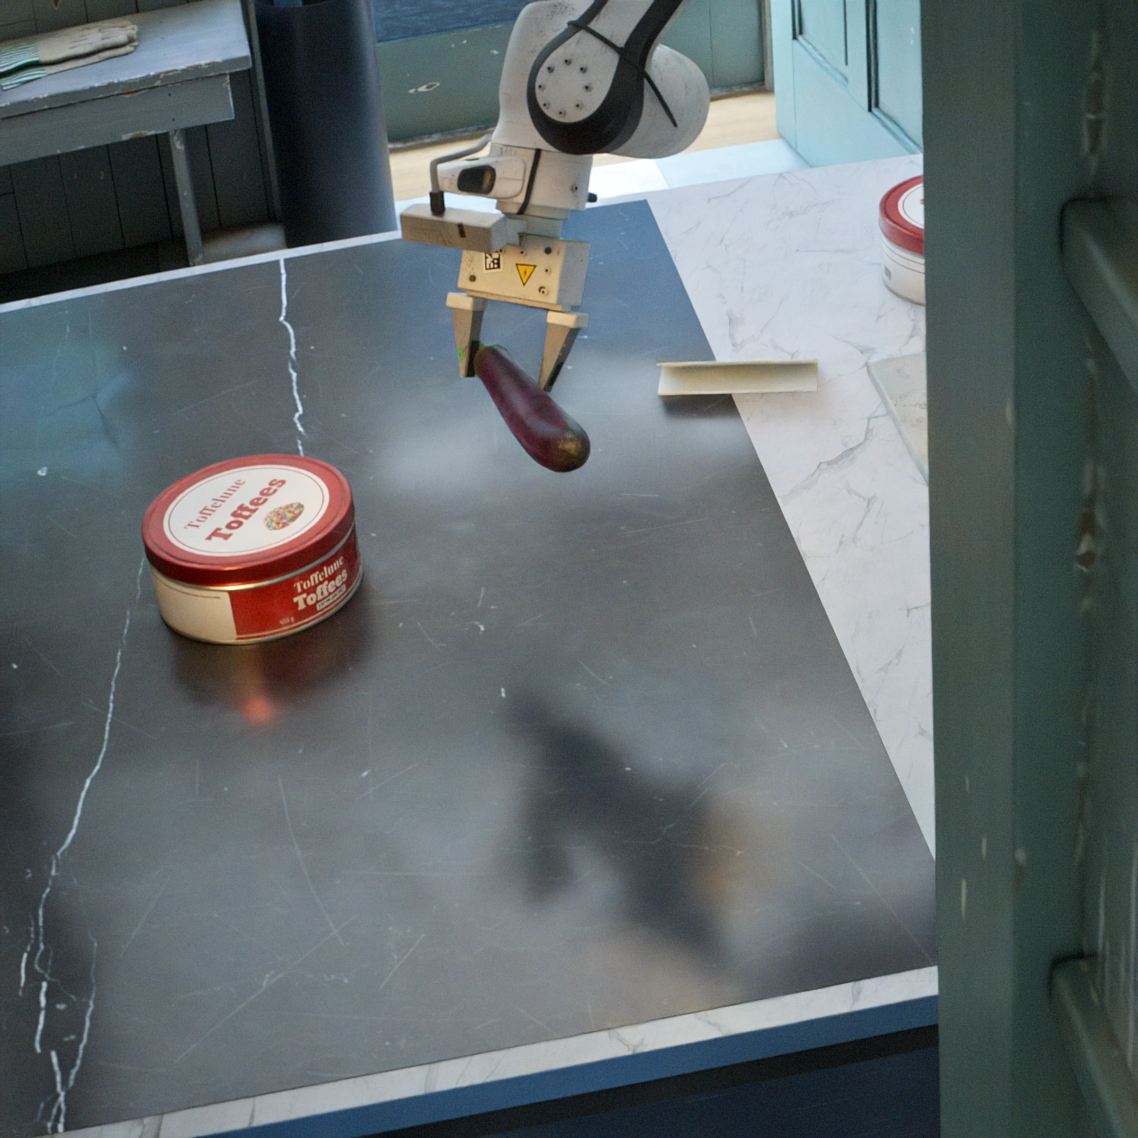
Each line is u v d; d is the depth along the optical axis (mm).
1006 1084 793
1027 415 638
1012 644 684
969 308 672
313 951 1845
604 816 1962
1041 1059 779
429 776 2003
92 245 4345
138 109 3892
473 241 1985
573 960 1836
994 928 773
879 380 2449
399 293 2649
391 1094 1733
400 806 1974
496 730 2048
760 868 1914
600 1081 1771
